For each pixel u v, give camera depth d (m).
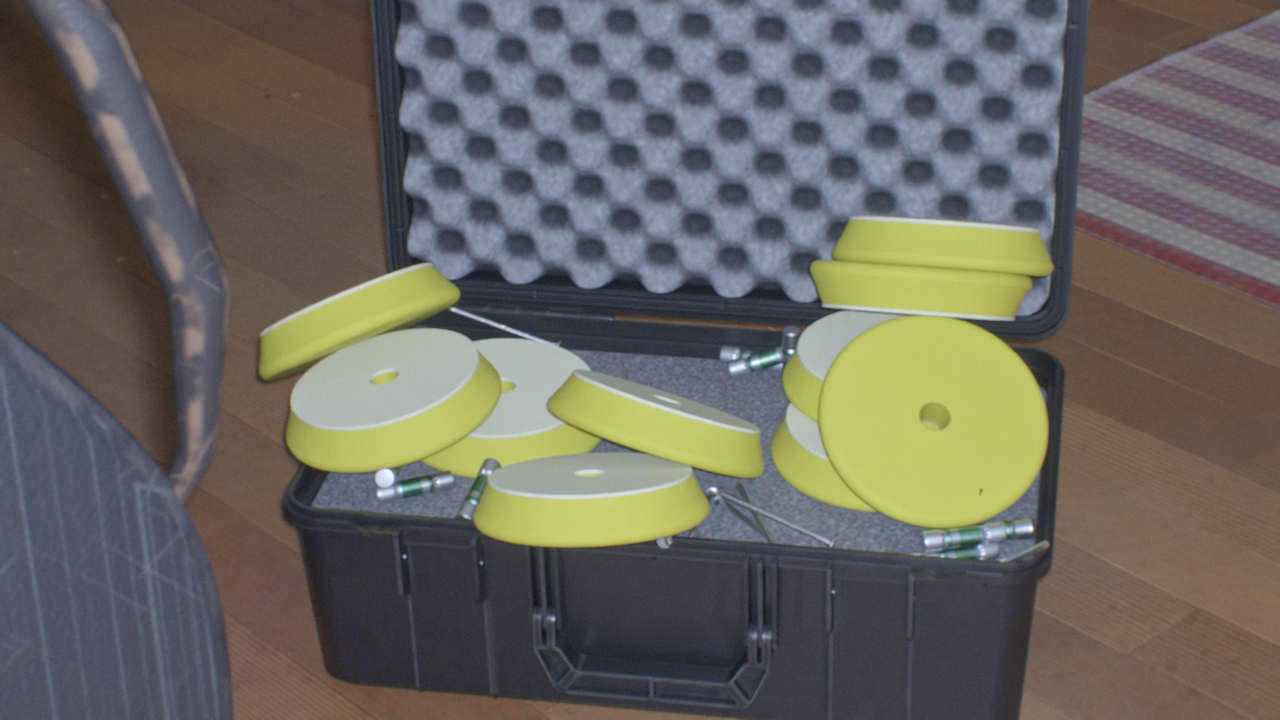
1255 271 2.273
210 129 2.603
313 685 1.761
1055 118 1.794
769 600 1.652
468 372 1.719
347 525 1.670
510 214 1.889
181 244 0.829
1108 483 1.975
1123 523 1.924
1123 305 2.233
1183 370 2.129
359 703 1.742
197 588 0.851
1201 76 2.667
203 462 0.890
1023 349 1.849
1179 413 2.067
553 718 1.723
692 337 1.891
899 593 1.632
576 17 1.811
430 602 1.700
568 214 1.894
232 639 1.811
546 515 1.578
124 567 0.827
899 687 1.671
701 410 1.710
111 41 0.783
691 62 1.808
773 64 1.800
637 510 1.580
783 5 1.783
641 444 1.637
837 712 1.690
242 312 2.249
